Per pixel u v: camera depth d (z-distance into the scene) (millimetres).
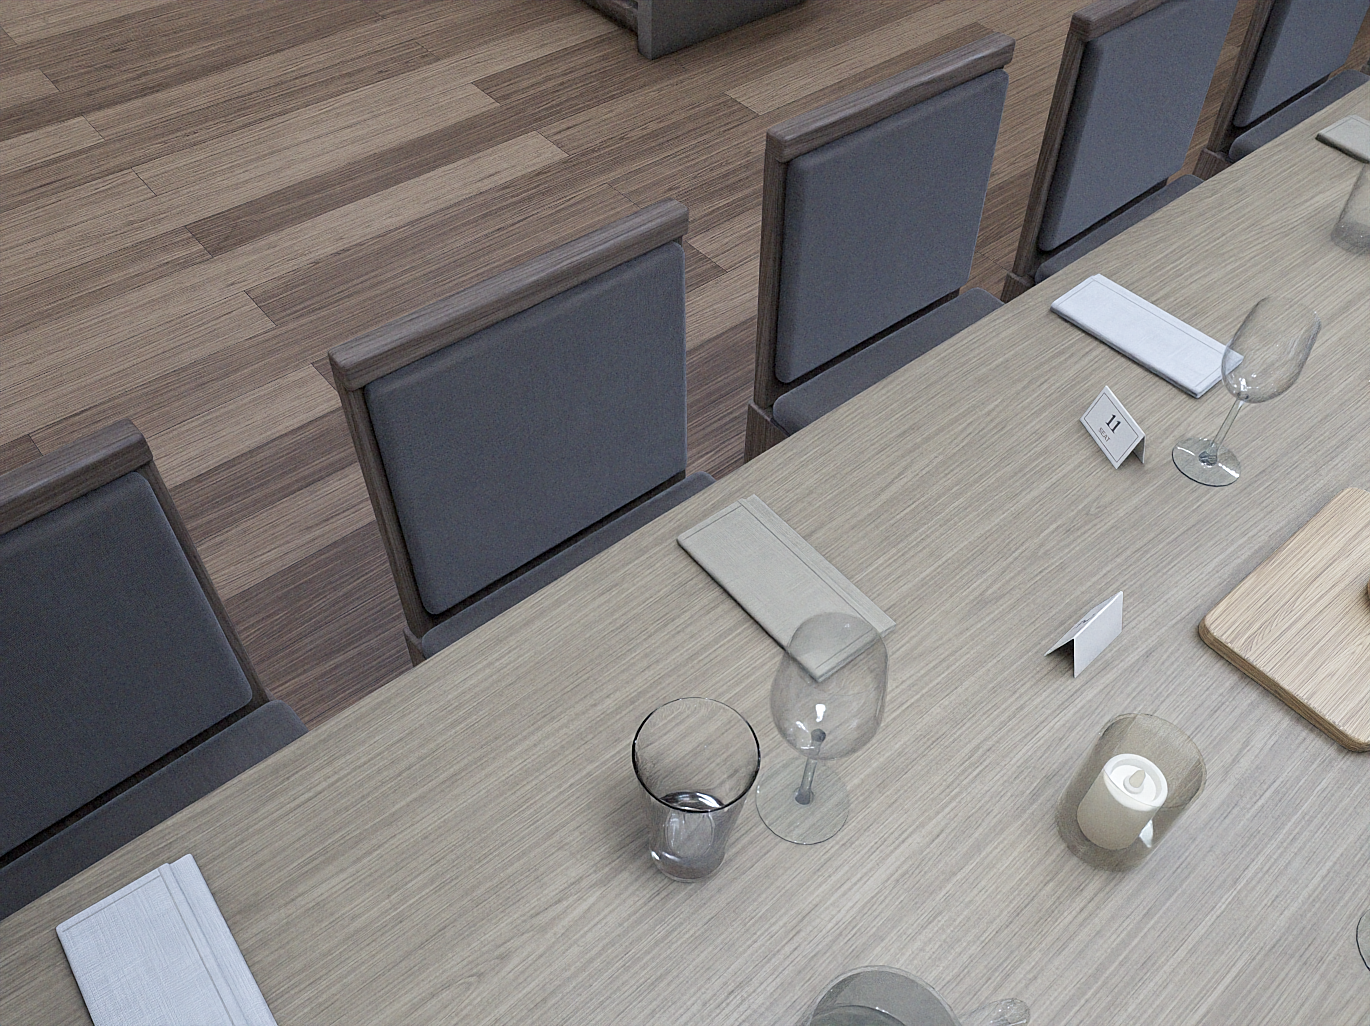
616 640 1017
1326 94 2244
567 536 1423
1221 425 1225
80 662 1072
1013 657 1020
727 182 2815
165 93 2994
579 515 1414
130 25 3223
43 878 1134
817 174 1405
